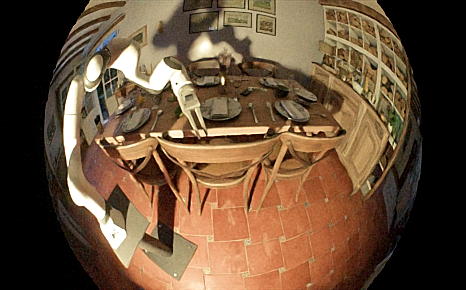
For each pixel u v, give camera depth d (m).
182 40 1.584
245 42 1.750
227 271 0.697
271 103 0.948
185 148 0.440
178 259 0.711
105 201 0.256
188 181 1.344
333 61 1.463
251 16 1.440
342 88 1.191
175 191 0.901
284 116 0.829
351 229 0.709
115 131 0.670
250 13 1.403
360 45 0.650
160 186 1.252
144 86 0.450
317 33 1.530
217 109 0.798
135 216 0.380
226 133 0.734
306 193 1.243
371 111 0.693
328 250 0.662
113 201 0.382
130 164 1.002
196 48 1.719
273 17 1.428
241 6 1.321
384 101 0.484
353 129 1.088
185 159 0.498
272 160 0.983
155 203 1.093
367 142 0.810
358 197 1.007
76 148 0.115
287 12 1.349
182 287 0.483
